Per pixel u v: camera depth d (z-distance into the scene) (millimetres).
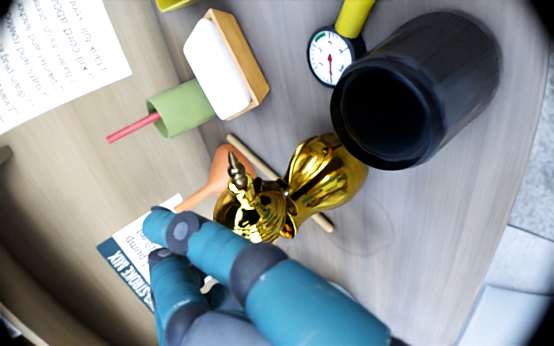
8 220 415
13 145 397
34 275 465
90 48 436
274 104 363
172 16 444
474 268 253
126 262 592
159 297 94
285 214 215
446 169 228
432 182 245
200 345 68
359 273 423
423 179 251
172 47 504
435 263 291
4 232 413
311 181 260
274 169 454
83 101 454
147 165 567
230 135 494
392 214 305
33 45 377
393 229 316
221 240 93
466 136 201
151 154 567
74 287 525
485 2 147
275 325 66
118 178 534
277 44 302
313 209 263
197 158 643
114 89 484
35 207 443
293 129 360
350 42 214
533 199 889
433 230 272
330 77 248
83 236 515
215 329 71
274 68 327
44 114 418
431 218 266
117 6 444
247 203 193
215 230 98
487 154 195
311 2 242
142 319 660
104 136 495
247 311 75
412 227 292
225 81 382
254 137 449
